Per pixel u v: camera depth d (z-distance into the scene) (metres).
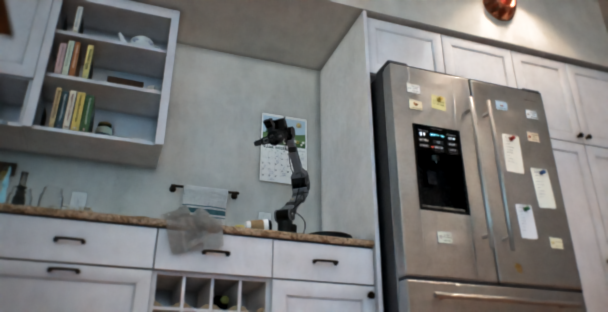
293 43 3.267
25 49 2.611
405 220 2.325
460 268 2.317
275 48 3.314
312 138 3.311
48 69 2.824
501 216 2.501
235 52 3.354
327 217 3.020
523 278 2.401
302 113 3.361
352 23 3.092
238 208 2.974
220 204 2.872
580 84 3.365
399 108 2.564
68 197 2.706
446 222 2.389
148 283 2.063
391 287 2.312
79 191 2.735
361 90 2.828
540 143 2.772
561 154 3.065
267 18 3.055
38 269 1.960
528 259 2.452
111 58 2.941
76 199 2.709
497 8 3.276
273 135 2.639
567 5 3.596
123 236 2.103
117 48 2.857
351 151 2.834
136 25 3.076
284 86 3.399
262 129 3.212
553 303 2.321
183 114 3.095
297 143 3.250
